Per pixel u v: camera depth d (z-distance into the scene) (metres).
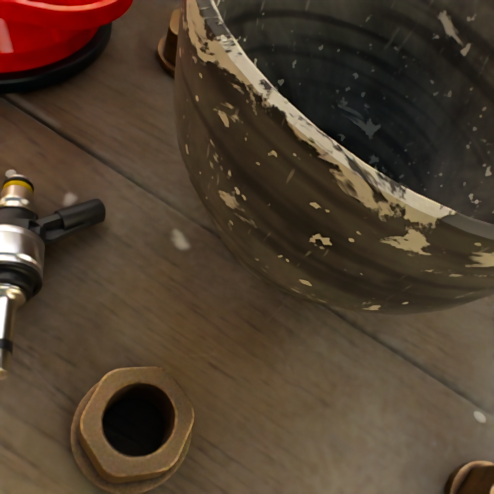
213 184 0.125
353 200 0.093
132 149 0.197
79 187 0.180
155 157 0.199
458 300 0.125
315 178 0.094
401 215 0.090
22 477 0.127
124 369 0.130
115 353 0.152
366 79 0.213
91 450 0.118
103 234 0.173
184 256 0.178
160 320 0.162
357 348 0.181
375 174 0.087
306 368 0.170
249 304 0.176
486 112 0.192
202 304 0.170
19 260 0.135
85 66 0.207
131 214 0.181
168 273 0.173
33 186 0.165
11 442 0.131
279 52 0.200
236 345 0.166
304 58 0.206
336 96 0.217
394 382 0.179
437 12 0.189
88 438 0.119
